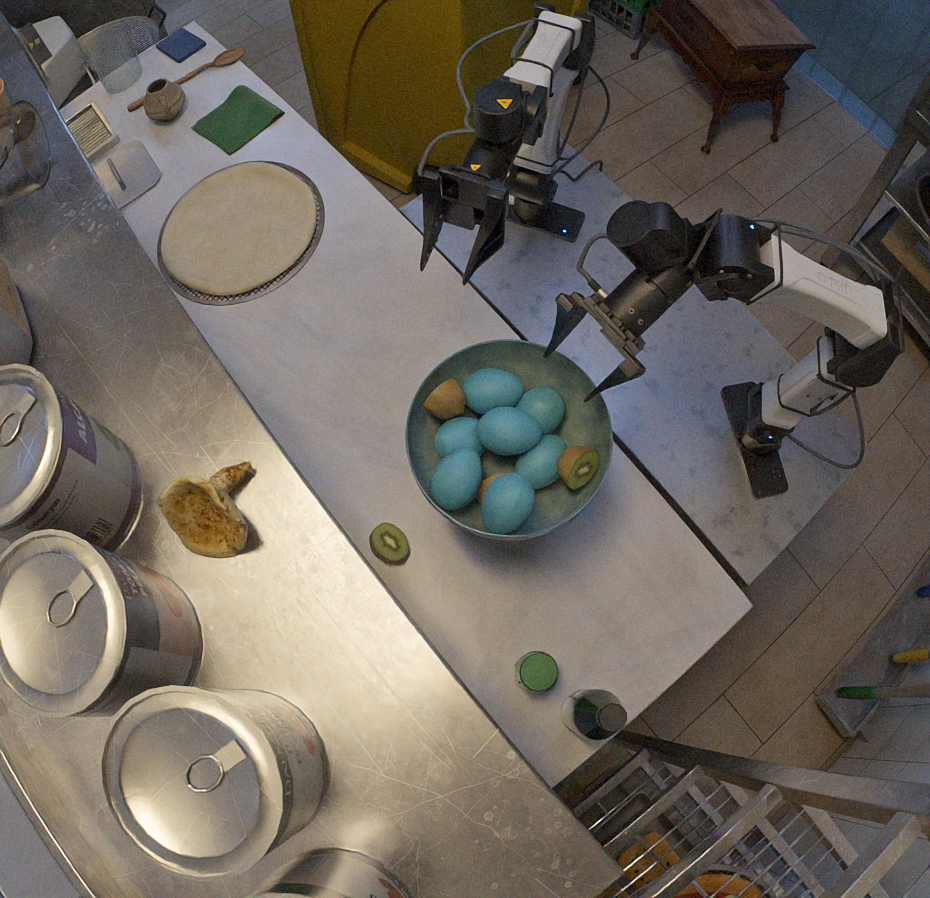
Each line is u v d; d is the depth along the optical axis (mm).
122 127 1378
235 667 443
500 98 789
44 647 336
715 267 690
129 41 1632
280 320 1210
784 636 1879
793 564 1938
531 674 936
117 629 339
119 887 394
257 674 442
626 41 2560
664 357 1224
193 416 494
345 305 1215
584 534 1091
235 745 320
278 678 441
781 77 2087
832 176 2350
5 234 556
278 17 2664
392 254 1242
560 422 931
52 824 380
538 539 1091
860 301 718
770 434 1041
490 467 953
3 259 547
